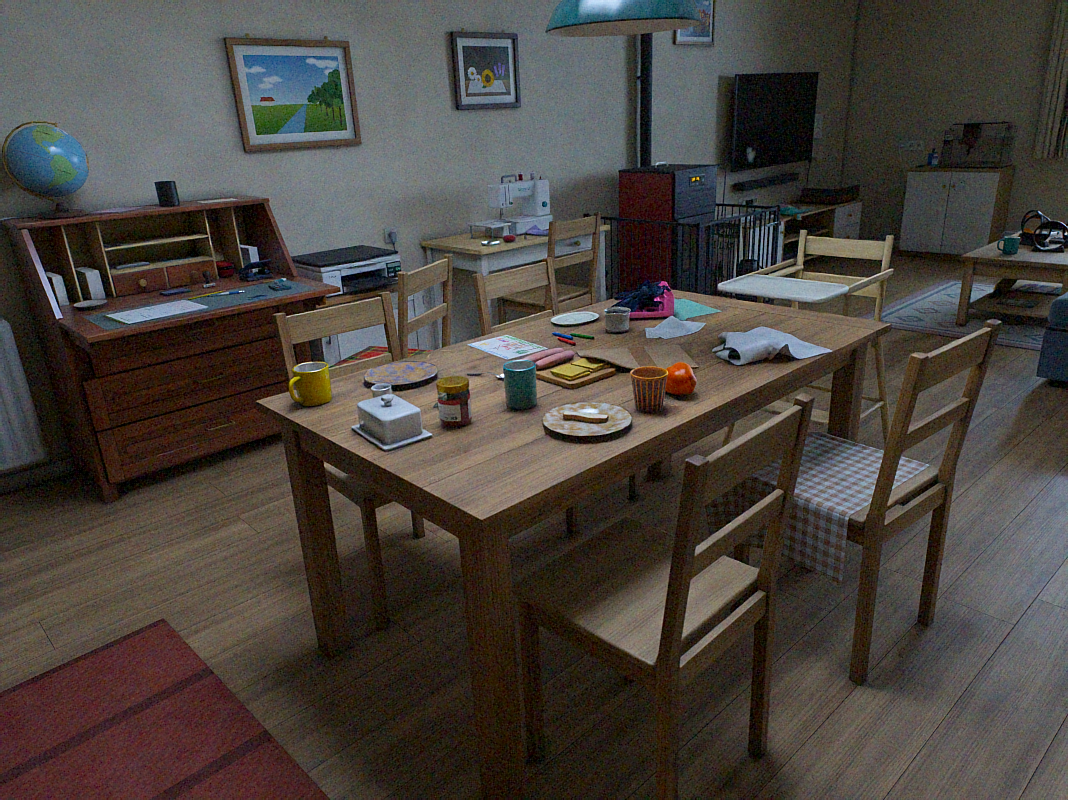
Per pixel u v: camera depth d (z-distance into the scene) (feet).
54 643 7.516
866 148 24.000
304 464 6.409
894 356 14.332
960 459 10.253
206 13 11.093
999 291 16.457
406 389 6.497
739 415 6.449
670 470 10.185
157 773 5.914
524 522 4.909
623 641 4.773
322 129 12.578
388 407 5.491
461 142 14.527
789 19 20.880
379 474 5.129
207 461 11.352
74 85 10.221
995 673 6.525
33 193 9.761
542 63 15.436
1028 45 20.415
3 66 9.694
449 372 6.871
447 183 14.515
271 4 11.665
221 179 11.716
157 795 5.724
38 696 6.793
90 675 7.008
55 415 10.914
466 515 4.463
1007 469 9.932
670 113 18.429
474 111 14.574
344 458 5.788
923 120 22.644
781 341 6.620
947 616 7.238
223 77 11.426
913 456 10.398
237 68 11.492
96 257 10.516
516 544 8.756
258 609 7.842
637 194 16.793
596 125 16.842
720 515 7.082
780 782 5.581
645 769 5.734
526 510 4.592
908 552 8.254
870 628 6.286
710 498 4.184
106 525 9.676
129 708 6.584
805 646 6.923
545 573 5.507
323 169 12.781
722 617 7.355
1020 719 6.053
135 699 6.681
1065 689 6.332
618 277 17.000
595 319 8.347
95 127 10.477
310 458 6.435
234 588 8.218
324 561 6.762
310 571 6.819
